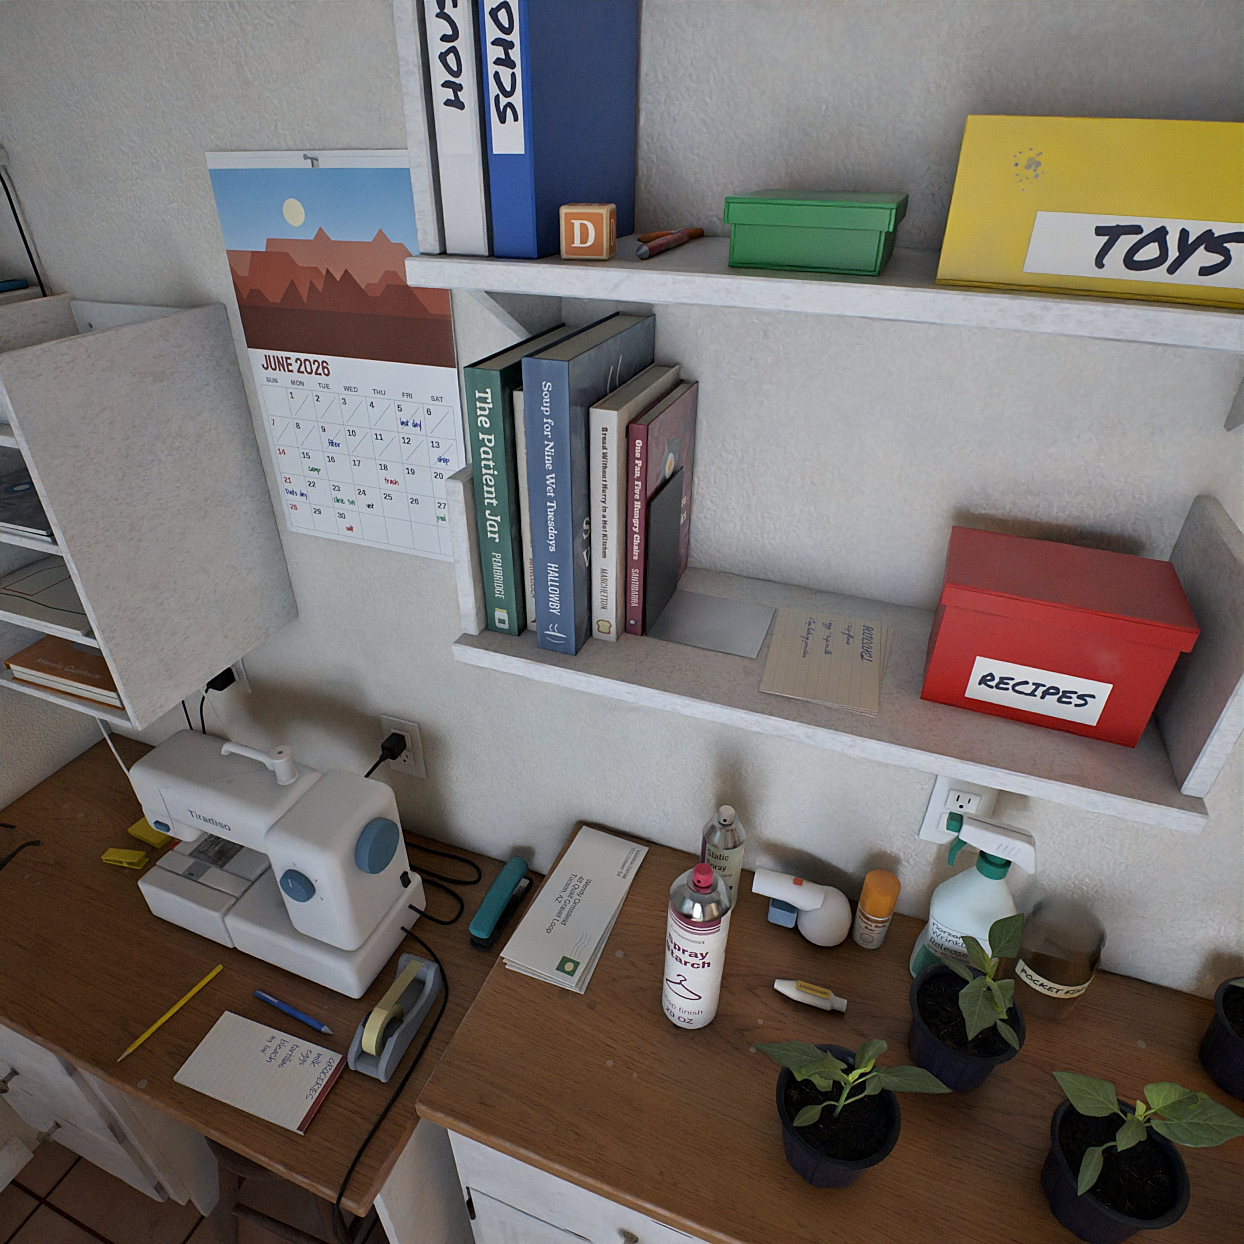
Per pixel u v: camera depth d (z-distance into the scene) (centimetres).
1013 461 70.5
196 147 84.1
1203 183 40.0
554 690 105.9
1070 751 61.8
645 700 69.4
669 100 65.8
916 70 58.7
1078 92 55.9
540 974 94.9
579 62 55.0
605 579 71.7
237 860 118.3
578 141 57.3
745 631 76.4
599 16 56.3
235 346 96.1
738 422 78.0
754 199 49.5
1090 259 43.6
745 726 66.8
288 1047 101.3
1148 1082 83.7
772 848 106.0
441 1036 103.8
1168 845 84.1
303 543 109.3
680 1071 85.3
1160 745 62.4
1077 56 54.8
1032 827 89.3
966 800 89.9
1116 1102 66.8
